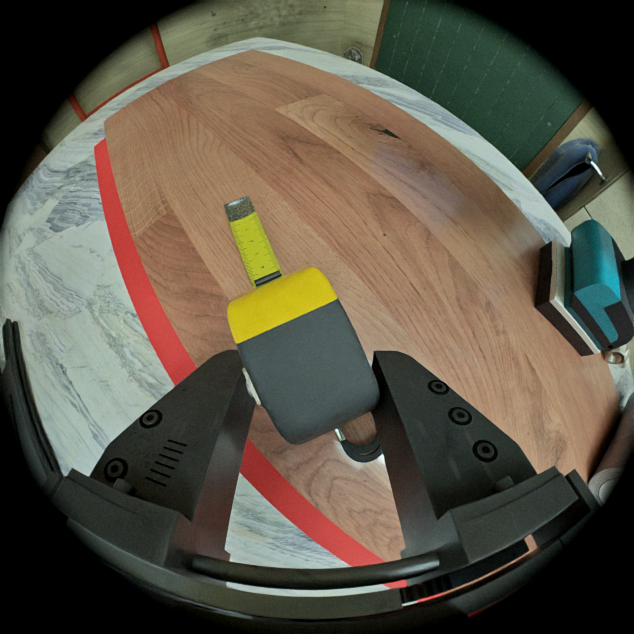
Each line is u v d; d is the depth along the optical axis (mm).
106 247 152
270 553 106
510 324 156
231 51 280
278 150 182
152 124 194
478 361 147
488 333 153
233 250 154
